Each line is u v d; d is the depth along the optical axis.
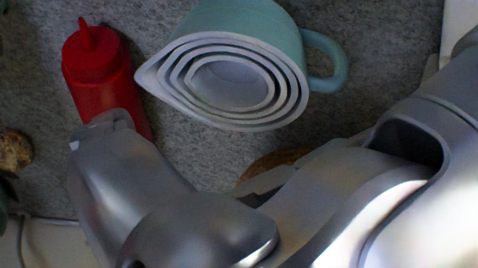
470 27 0.396
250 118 0.498
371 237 0.186
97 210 0.246
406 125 0.230
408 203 0.188
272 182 0.262
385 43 0.507
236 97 0.492
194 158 0.695
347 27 0.501
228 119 0.502
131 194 0.243
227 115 0.497
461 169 0.190
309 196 0.203
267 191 0.255
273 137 0.638
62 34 0.569
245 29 0.429
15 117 0.695
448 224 0.186
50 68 0.612
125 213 0.238
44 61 0.605
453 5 0.411
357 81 0.549
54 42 0.580
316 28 0.508
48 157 0.753
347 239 0.185
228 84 0.495
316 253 0.182
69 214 0.870
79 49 0.528
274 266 0.177
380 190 0.188
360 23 0.495
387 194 0.188
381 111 0.575
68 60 0.524
